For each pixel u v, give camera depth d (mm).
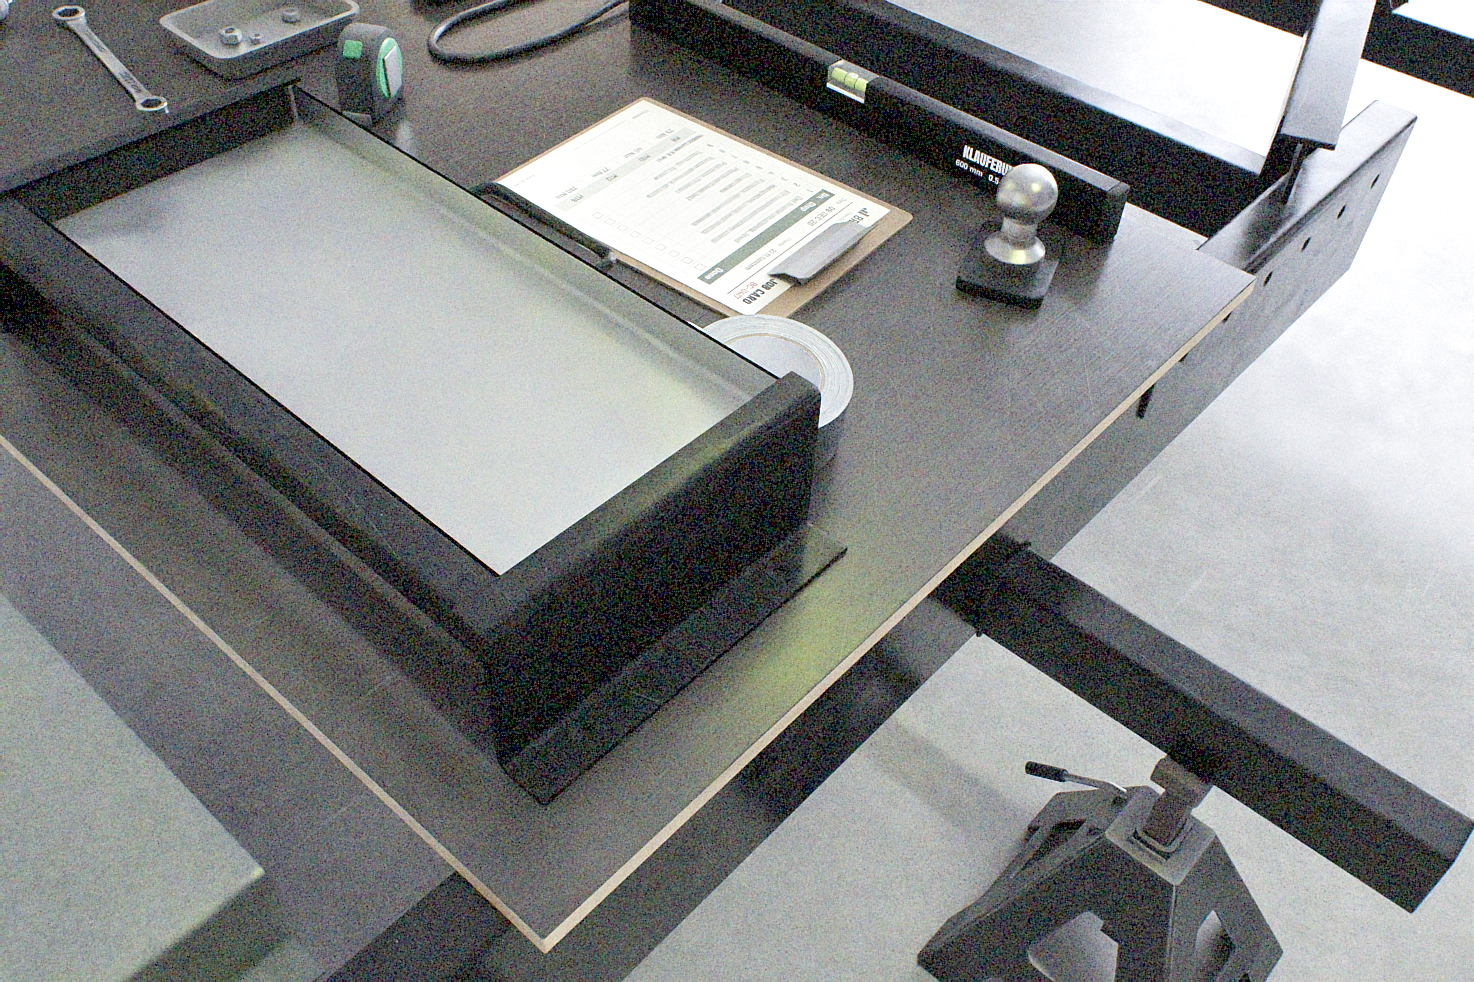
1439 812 958
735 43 1369
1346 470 1841
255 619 857
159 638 1570
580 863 744
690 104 1341
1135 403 1158
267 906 817
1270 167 1515
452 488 830
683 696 827
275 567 889
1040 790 1465
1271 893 1389
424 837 766
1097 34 2724
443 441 859
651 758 795
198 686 1524
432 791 773
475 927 734
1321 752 990
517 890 732
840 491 960
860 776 1469
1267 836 1436
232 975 827
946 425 1015
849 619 876
